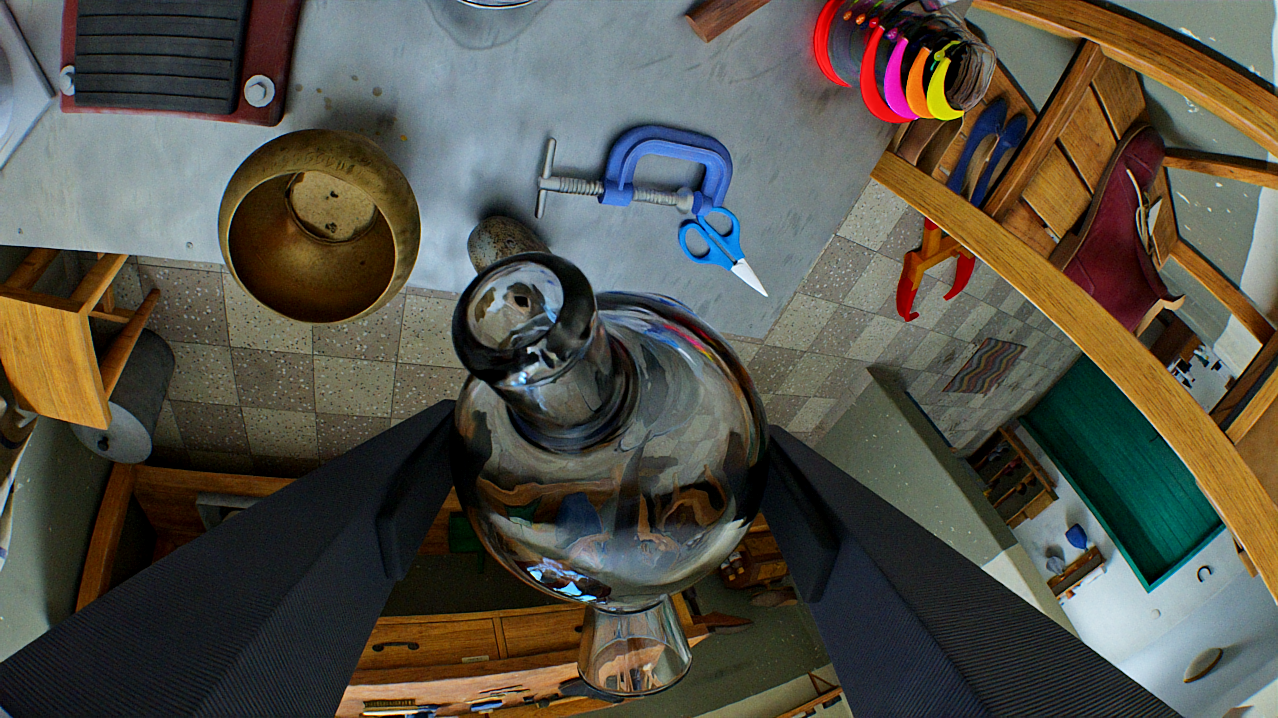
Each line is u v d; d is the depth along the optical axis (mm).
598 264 420
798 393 2197
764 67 336
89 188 207
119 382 817
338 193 284
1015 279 426
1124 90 371
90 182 205
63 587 643
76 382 581
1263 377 207
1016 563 1518
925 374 2534
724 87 340
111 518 876
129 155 212
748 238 452
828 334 1961
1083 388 3480
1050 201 467
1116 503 3073
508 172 337
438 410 68
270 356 1197
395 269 266
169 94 183
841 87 365
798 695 2004
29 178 171
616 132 342
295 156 205
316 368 1284
